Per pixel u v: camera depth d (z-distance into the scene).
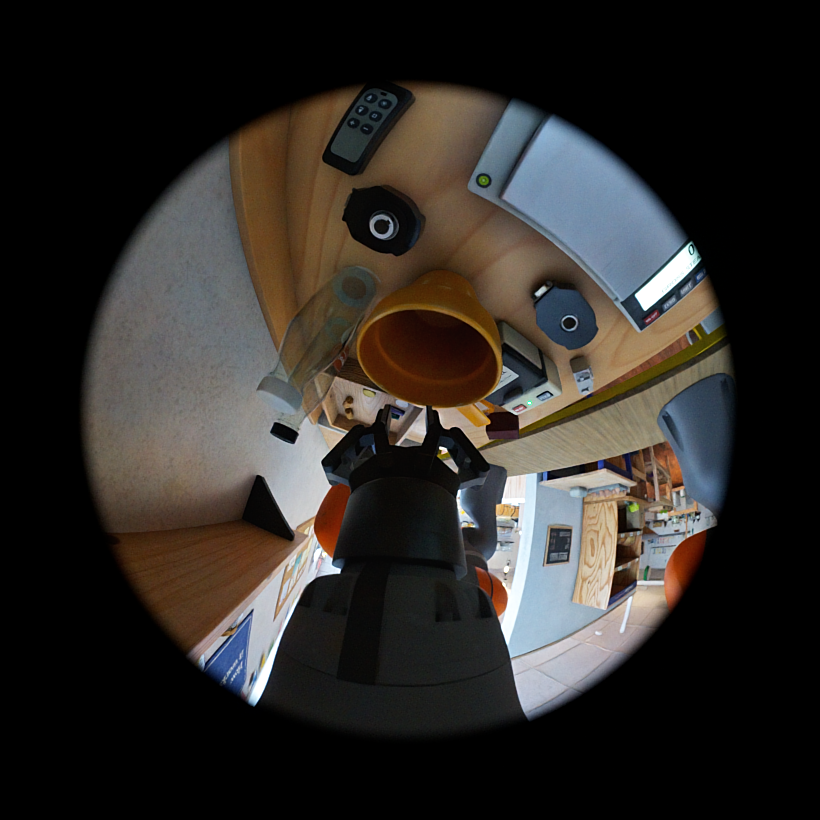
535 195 0.077
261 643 0.408
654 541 3.368
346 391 0.522
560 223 0.087
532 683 0.702
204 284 0.121
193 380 0.154
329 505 0.226
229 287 0.156
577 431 0.419
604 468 0.887
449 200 0.133
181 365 0.131
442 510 0.095
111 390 0.052
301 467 0.720
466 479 0.143
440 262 0.198
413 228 0.148
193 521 0.174
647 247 0.060
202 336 0.148
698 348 0.117
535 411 0.404
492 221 0.140
